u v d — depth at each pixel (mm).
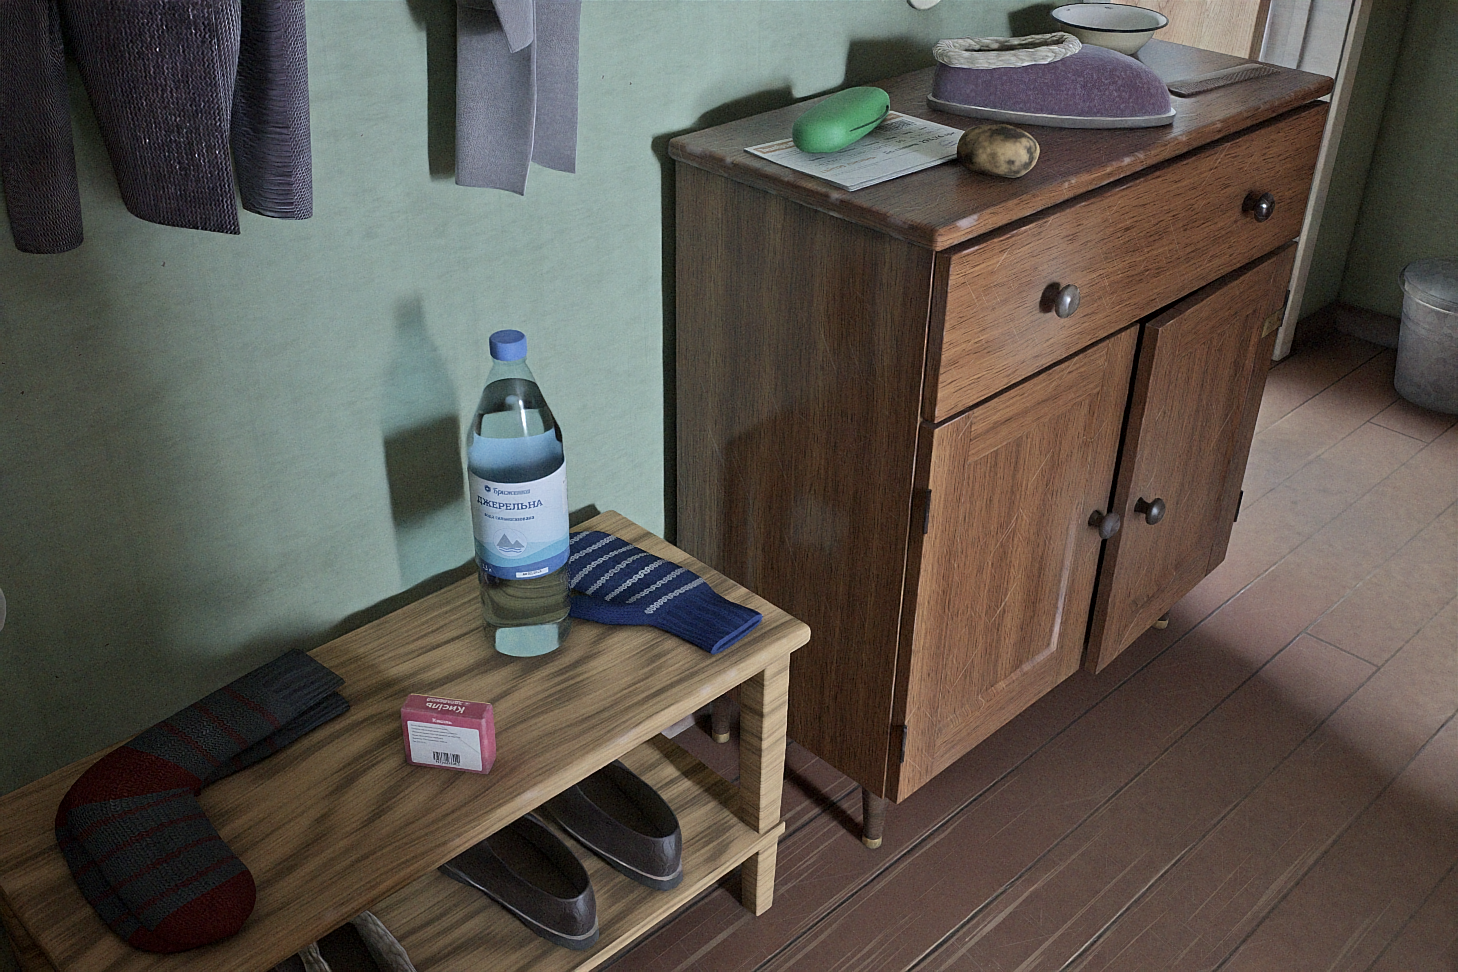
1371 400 2747
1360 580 2230
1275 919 1646
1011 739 1903
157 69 991
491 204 1385
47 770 1281
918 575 1458
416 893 1489
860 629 1551
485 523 1310
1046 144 1474
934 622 1516
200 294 1209
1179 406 1721
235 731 1254
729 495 1634
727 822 1583
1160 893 1677
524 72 1226
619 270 1537
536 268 1455
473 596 1474
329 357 1322
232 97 1075
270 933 1096
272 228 1232
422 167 1314
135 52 986
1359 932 1631
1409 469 2525
